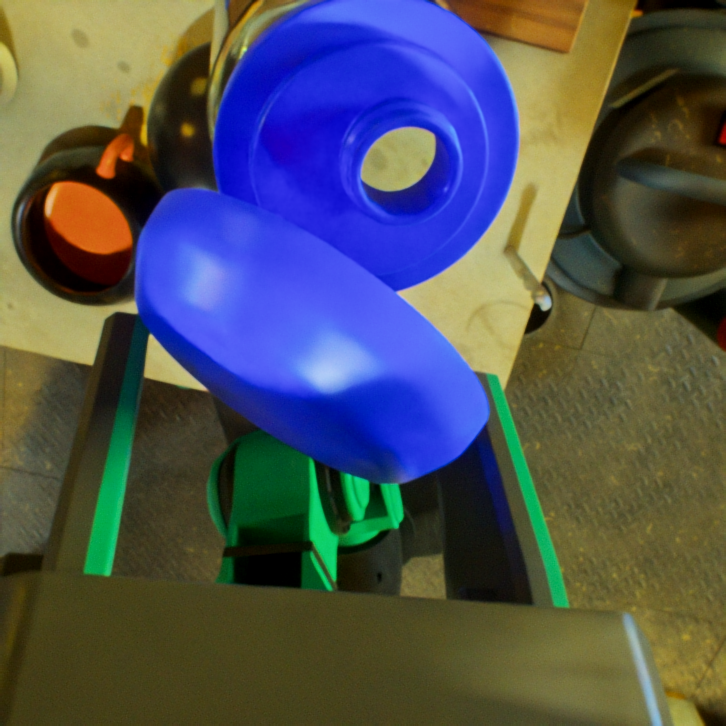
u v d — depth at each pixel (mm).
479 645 100
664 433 1515
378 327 105
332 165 168
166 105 412
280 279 104
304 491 820
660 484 1563
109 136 502
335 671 91
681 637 1724
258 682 87
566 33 445
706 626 1707
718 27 792
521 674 99
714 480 1552
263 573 809
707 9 821
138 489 1643
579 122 482
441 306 538
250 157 168
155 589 90
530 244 516
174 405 1553
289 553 824
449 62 161
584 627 107
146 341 134
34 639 83
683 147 710
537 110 480
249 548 769
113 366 127
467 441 128
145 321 131
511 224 511
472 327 543
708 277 872
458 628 100
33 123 502
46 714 78
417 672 94
